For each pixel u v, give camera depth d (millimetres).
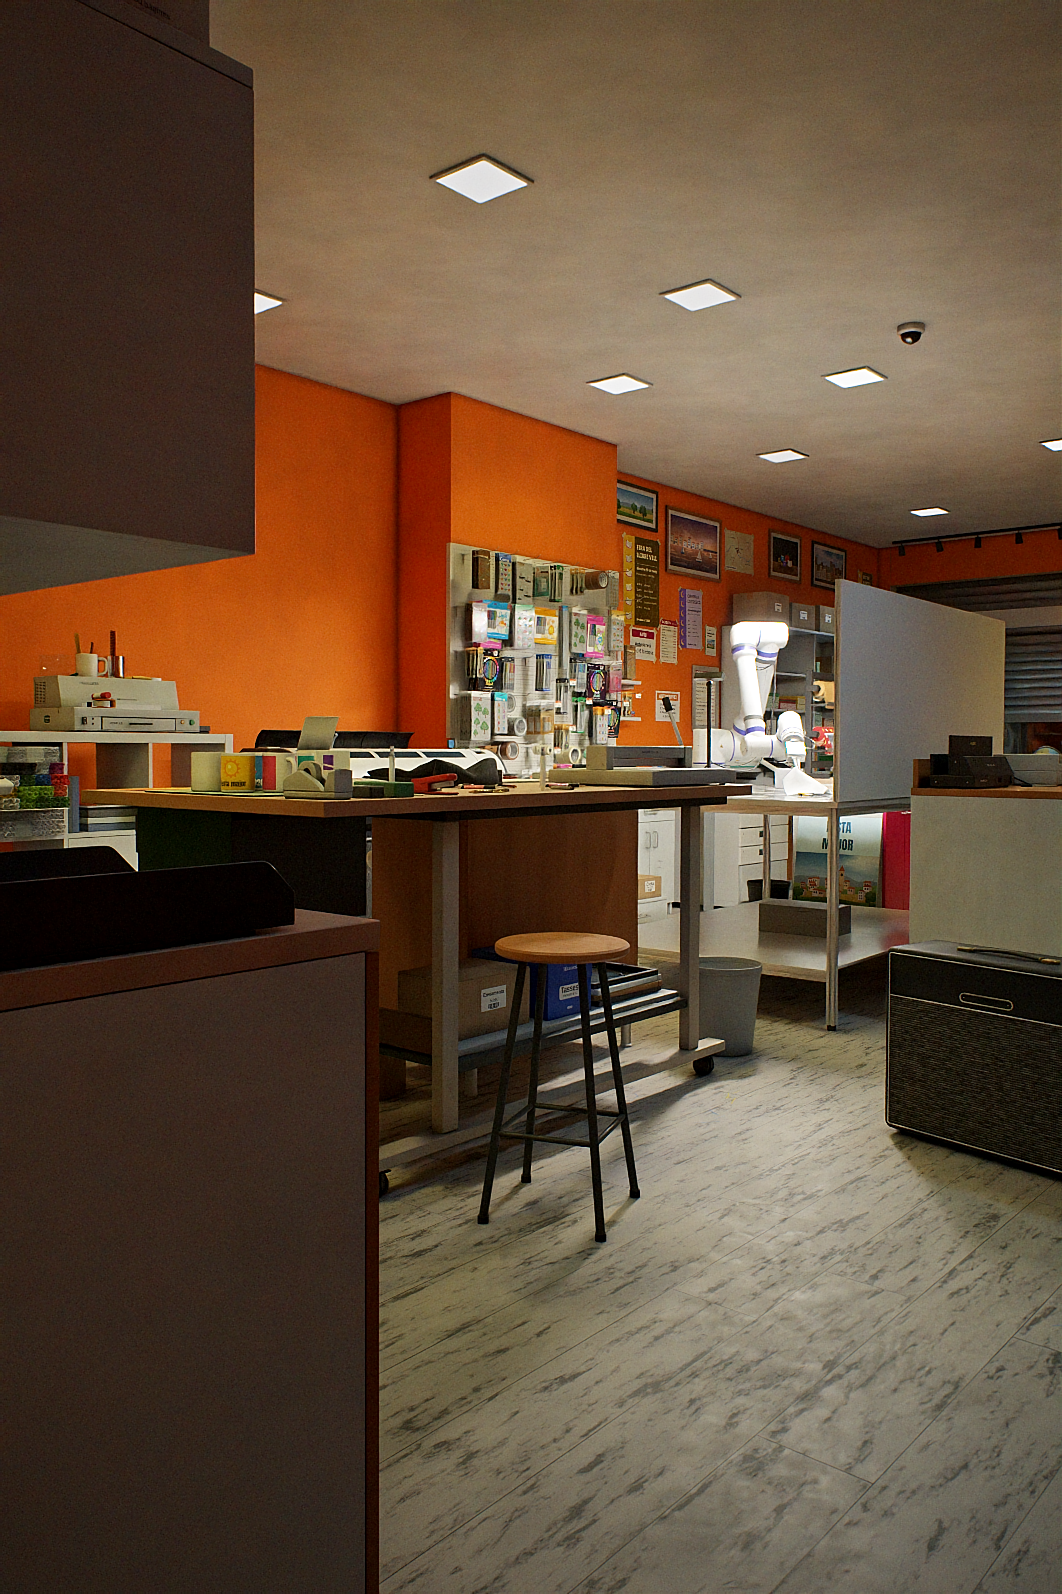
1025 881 4356
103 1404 947
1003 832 4404
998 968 3106
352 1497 1148
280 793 2912
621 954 2704
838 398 6339
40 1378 907
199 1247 1012
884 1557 1599
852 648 4603
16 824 4258
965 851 4495
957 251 4465
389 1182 2973
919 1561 1591
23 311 880
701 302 4952
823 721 9605
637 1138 3315
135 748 4763
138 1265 968
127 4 938
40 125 887
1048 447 7304
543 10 3016
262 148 3716
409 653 6472
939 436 7100
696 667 8761
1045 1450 1844
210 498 1004
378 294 4908
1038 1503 1714
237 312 1020
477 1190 2921
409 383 6104
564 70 3283
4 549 1019
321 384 6099
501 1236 2646
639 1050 4283
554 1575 1562
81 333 914
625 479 8077
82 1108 928
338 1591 1137
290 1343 1087
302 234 4337
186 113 979
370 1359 1163
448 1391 2007
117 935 956
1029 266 4601
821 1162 3128
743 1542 1628
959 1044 3196
